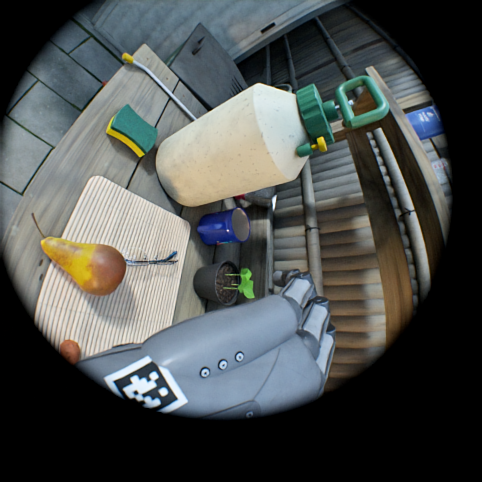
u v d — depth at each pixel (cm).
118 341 28.0
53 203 26.6
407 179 39.4
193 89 65.4
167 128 48.9
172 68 60.3
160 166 41.7
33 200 24.5
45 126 94.7
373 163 47.4
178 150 38.5
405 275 32.6
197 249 47.1
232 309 7.8
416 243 48.4
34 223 24.0
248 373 6.2
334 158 81.2
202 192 39.9
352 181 71.6
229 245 57.2
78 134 31.6
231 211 44.7
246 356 6.5
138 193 38.5
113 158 35.9
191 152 36.3
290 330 7.6
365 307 50.3
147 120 44.4
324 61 118.0
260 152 29.7
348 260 59.5
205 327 6.8
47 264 24.1
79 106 111.9
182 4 113.6
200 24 83.7
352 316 51.6
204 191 39.5
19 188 80.2
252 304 8.2
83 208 29.5
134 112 38.5
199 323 6.9
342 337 49.9
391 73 81.4
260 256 55.5
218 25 122.6
